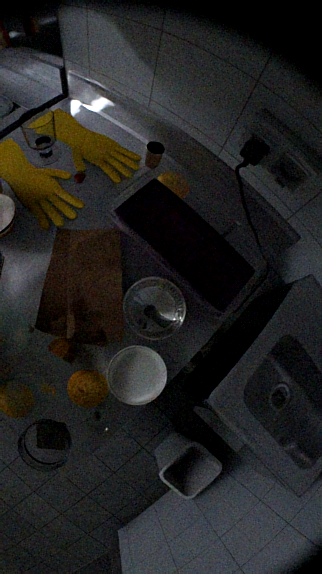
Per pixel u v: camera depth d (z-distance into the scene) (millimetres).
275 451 532
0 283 574
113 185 607
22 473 1327
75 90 616
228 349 681
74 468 522
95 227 591
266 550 518
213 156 512
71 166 615
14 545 1250
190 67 353
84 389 510
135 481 1323
